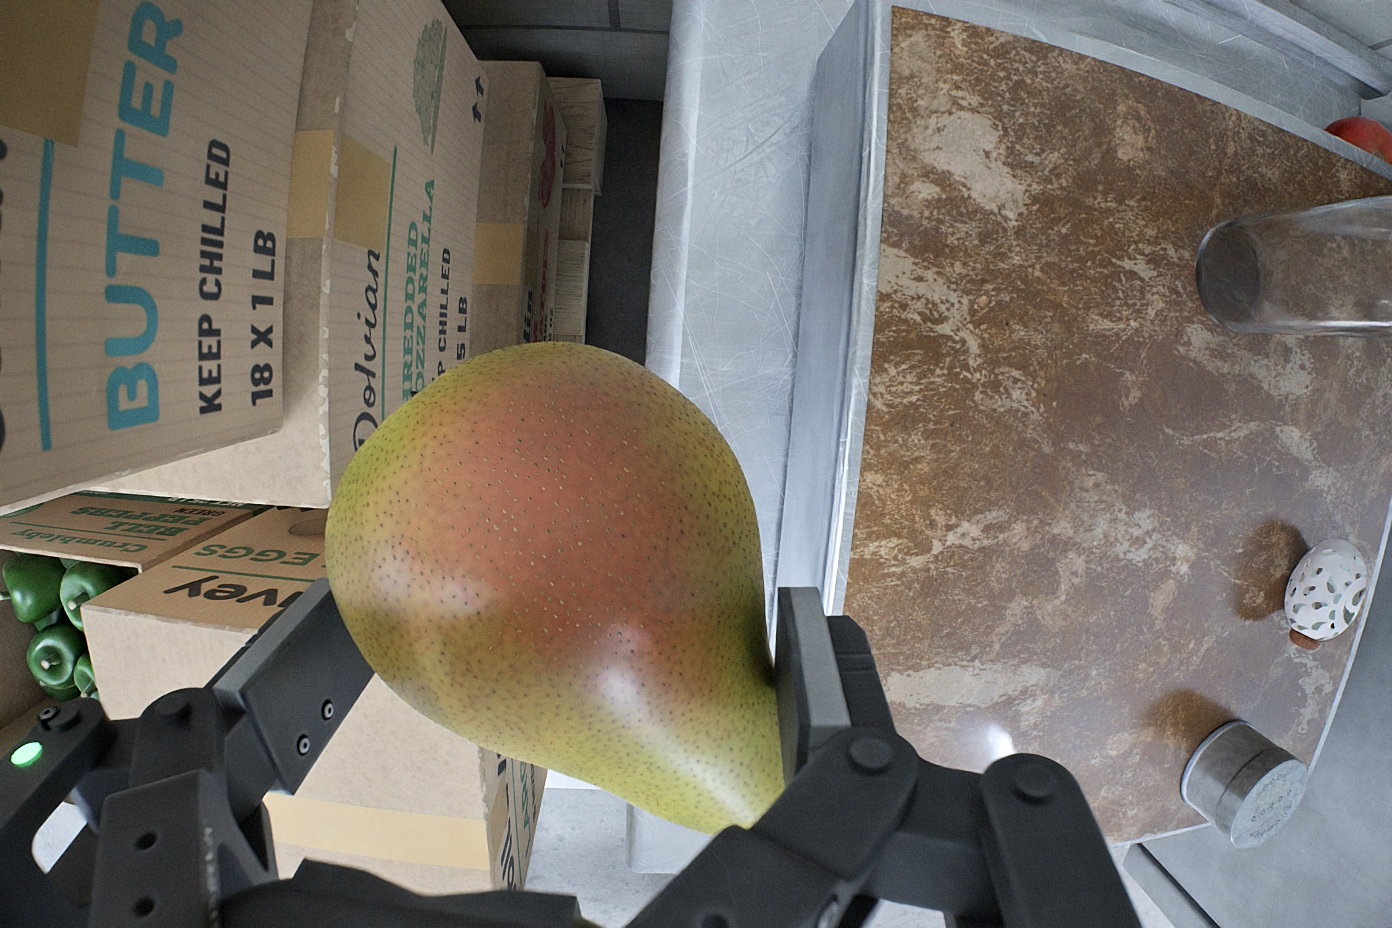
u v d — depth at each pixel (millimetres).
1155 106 250
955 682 294
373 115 276
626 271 820
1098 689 305
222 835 60
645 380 105
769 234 346
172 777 59
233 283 215
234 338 220
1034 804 64
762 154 337
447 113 382
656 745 100
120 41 131
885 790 68
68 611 556
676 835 414
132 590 397
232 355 220
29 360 122
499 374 95
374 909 54
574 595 84
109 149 138
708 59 324
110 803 54
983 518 279
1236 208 262
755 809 115
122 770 69
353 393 297
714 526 99
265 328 242
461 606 82
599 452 90
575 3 523
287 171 241
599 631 86
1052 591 290
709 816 113
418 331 383
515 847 514
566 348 105
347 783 399
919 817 70
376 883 58
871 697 91
